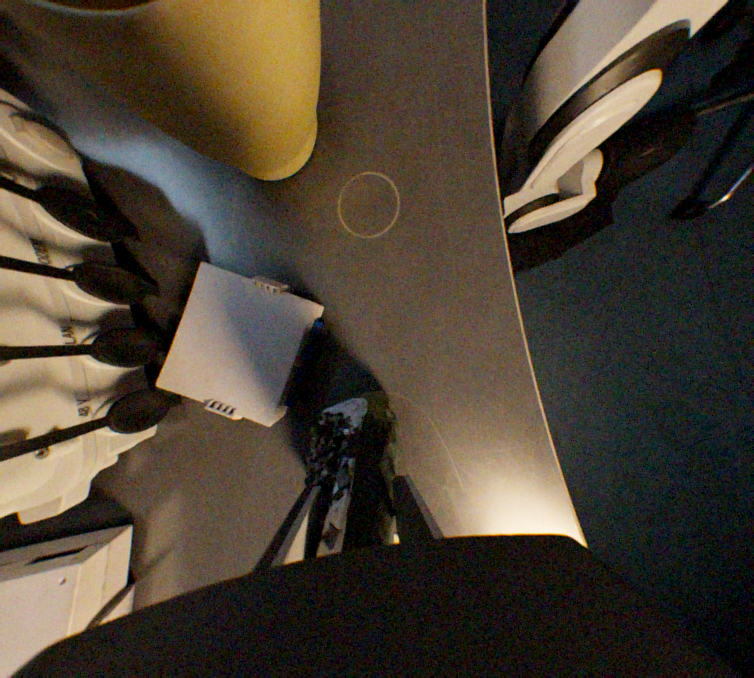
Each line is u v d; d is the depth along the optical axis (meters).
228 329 0.181
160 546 0.214
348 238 0.196
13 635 0.190
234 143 0.139
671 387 0.936
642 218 0.942
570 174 0.675
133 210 0.215
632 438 0.949
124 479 0.218
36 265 0.153
